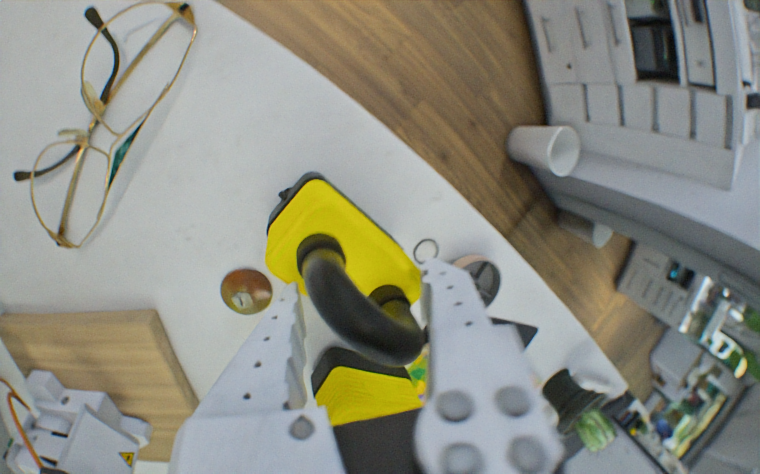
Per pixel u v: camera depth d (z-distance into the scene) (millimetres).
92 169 107
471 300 83
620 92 806
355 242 105
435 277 98
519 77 1144
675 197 664
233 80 117
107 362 131
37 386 102
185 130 118
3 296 99
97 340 124
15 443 64
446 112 1125
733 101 385
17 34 51
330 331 189
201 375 174
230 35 107
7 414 119
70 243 109
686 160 624
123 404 145
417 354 83
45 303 116
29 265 105
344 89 983
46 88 77
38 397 105
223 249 147
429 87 1064
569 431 268
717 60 360
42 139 87
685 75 499
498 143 1248
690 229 635
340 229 101
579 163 1074
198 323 159
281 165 140
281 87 125
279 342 71
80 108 92
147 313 139
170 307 149
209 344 166
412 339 80
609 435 233
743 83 323
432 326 73
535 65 1139
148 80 102
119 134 98
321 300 74
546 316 260
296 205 109
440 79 1061
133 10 83
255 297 159
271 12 792
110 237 123
